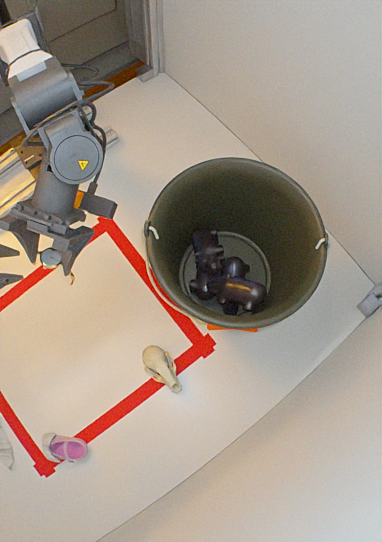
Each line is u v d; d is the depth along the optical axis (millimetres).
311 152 810
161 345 860
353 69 557
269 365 851
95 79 2136
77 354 848
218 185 773
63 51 1956
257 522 336
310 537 242
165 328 871
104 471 773
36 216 455
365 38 491
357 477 277
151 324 873
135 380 836
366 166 691
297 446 472
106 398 822
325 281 911
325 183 839
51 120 423
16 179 976
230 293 775
